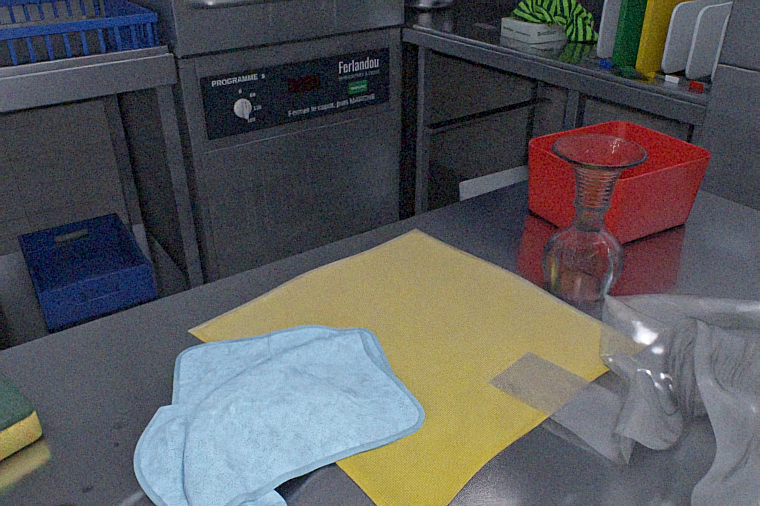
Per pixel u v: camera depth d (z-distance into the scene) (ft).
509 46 5.430
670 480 1.505
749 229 2.577
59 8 6.499
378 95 6.319
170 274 6.719
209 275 6.162
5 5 5.834
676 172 2.399
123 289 6.100
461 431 1.638
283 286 2.230
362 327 2.026
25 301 6.303
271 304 2.136
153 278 6.653
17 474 1.534
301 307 2.120
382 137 6.566
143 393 1.775
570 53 5.198
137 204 7.599
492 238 2.527
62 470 1.544
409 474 1.521
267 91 5.632
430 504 1.447
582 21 5.555
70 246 6.945
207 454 1.442
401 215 7.862
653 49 4.473
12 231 7.147
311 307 2.120
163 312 2.109
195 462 1.429
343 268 2.330
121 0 5.671
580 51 5.256
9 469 1.547
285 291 2.203
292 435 1.545
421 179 6.798
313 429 1.577
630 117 6.587
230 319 2.064
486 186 6.872
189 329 2.028
